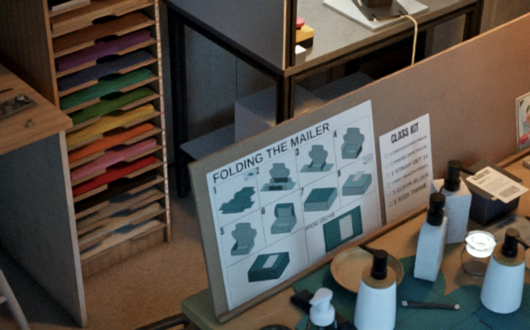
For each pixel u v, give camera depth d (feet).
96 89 9.969
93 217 10.749
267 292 6.899
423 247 6.864
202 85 12.470
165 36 11.742
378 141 7.227
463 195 7.179
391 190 7.445
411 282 7.036
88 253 10.919
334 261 7.092
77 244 9.846
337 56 9.949
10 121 8.955
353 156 7.106
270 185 6.692
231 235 6.595
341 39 10.059
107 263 11.142
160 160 10.937
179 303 10.729
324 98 12.601
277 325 6.629
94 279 11.021
